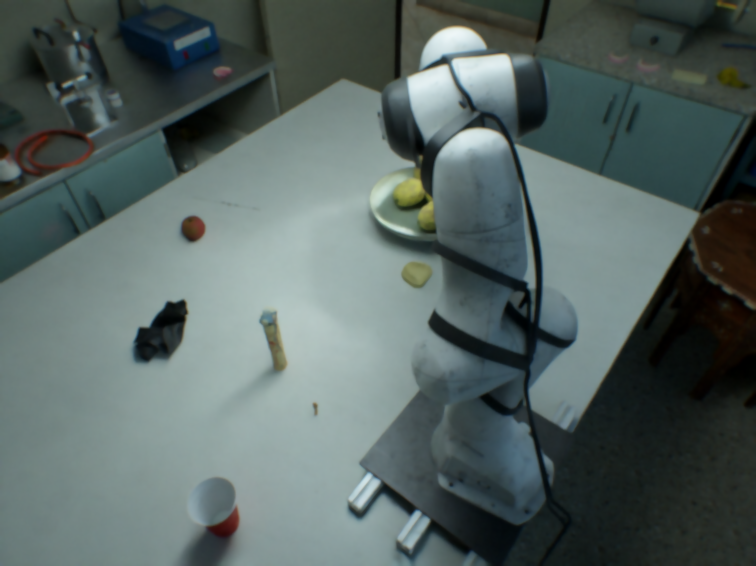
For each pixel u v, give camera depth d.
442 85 0.669
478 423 0.843
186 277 1.383
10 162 1.432
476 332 0.695
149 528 0.973
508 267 0.672
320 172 1.674
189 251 1.447
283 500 1.002
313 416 1.115
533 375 0.786
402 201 1.468
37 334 1.268
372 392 1.151
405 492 0.972
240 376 1.182
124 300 1.334
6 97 1.781
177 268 1.405
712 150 1.829
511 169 0.640
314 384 1.166
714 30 2.041
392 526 0.968
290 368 1.194
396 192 1.469
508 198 0.641
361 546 0.947
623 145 2.009
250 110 2.195
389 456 1.017
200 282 1.371
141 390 1.163
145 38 1.882
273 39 2.406
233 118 2.308
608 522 1.711
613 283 1.350
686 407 1.976
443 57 0.697
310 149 1.758
